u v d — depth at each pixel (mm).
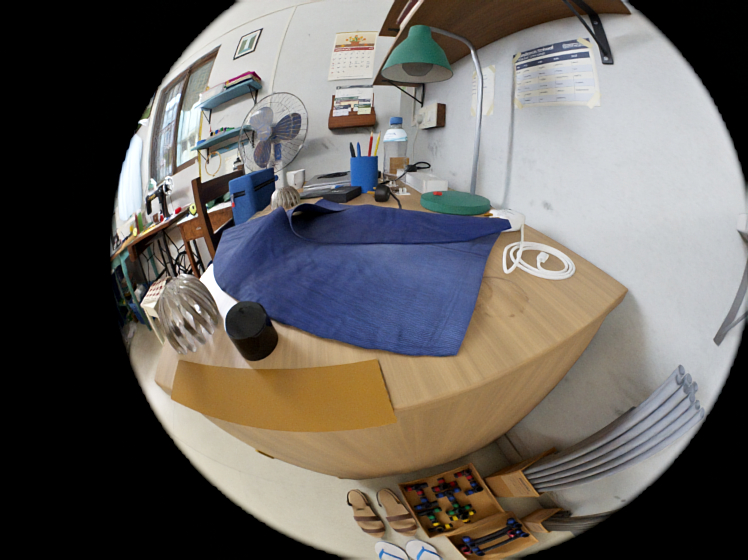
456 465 473
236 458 215
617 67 121
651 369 149
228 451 218
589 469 111
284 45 604
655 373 139
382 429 133
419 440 183
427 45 244
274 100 816
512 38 273
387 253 254
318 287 185
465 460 492
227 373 83
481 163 524
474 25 259
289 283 186
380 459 206
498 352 137
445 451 295
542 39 212
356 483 362
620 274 227
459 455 436
